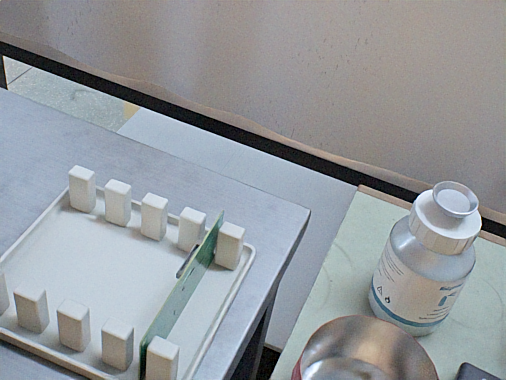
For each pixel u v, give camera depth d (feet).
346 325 1.386
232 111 2.411
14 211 1.758
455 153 2.153
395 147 2.225
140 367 1.375
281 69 2.202
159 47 2.374
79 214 1.765
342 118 2.212
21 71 6.190
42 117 2.072
